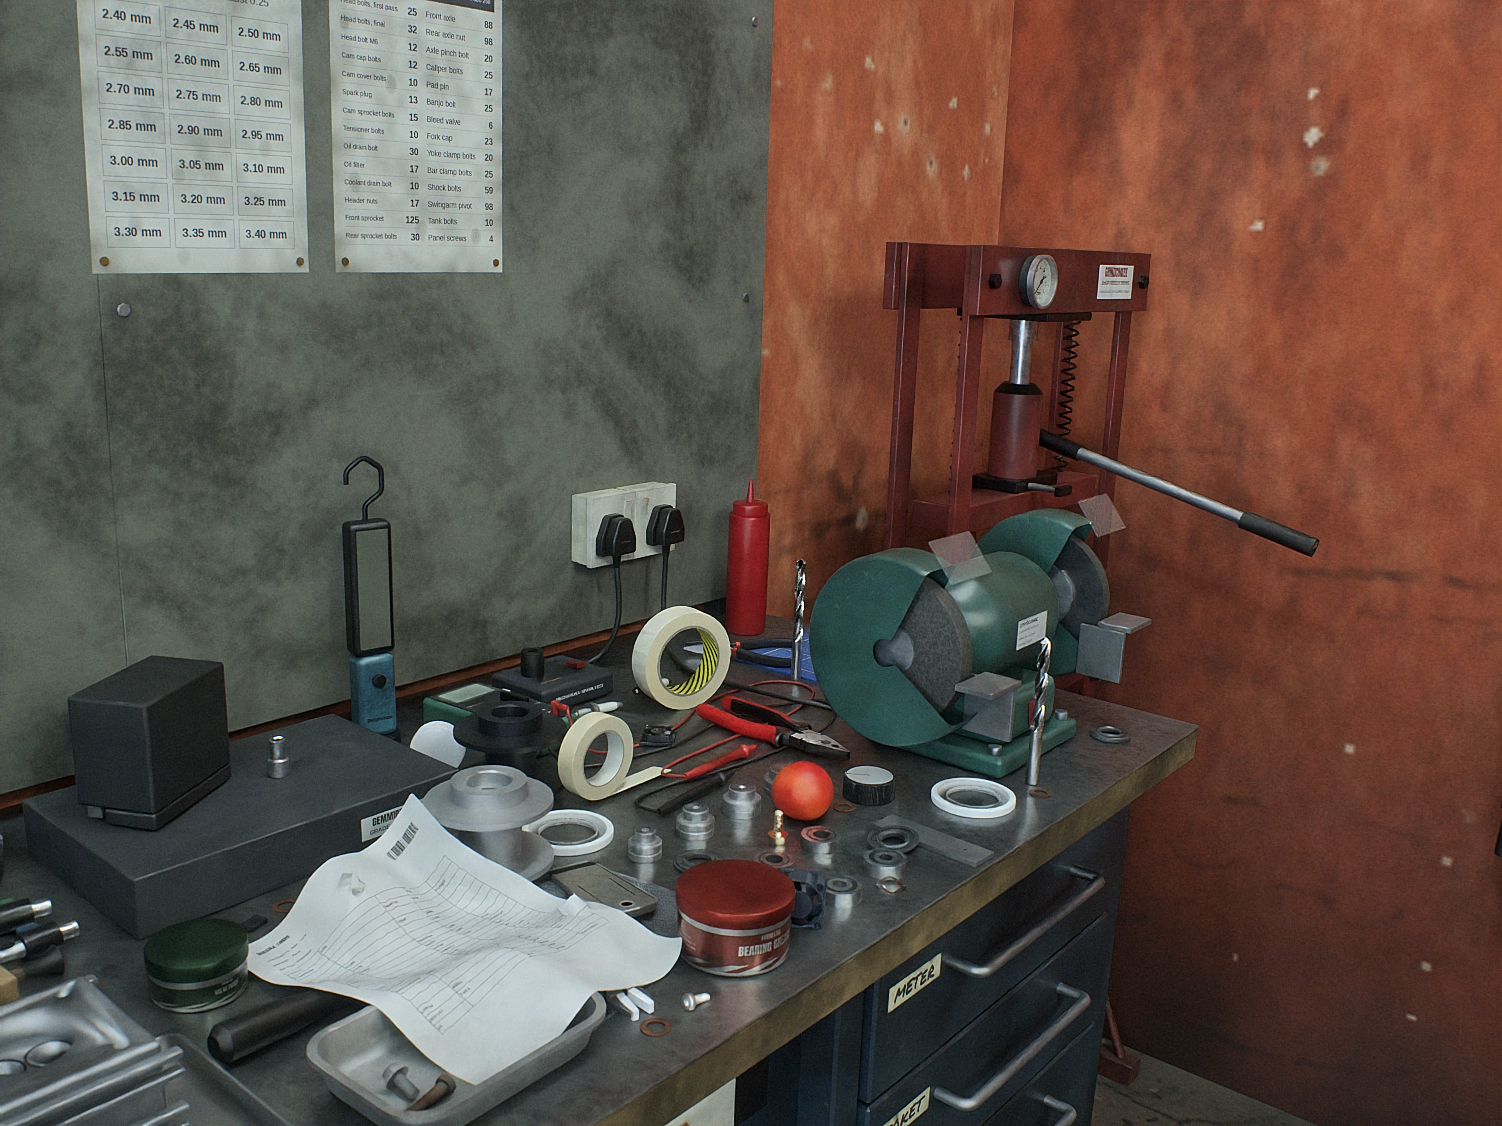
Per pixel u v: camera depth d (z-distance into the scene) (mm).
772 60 1779
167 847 996
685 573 1766
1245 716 2166
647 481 1678
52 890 1023
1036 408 1952
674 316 1661
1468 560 1908
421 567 1428
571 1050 830
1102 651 1439
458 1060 826
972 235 2250
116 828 1024
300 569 1313
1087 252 1906
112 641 1175
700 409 1730
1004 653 1323
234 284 1204
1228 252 2062
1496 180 1803
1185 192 2090
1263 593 2115
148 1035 669
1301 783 2123
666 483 1706
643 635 1455
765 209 1758
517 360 1479
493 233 1421
